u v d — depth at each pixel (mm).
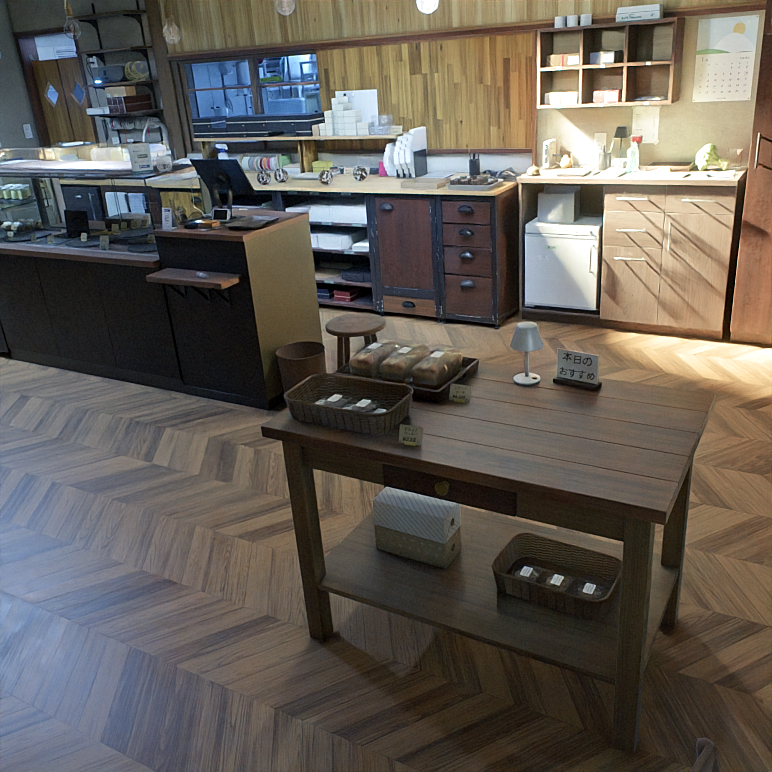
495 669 2191
